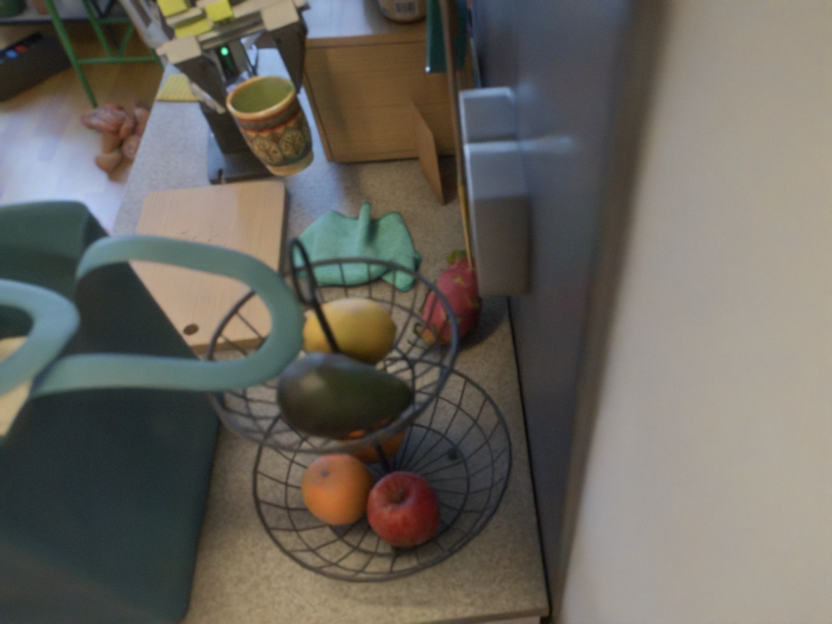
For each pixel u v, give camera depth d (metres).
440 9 0.540
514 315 0.706
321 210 0.881
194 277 0.785
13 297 0.423
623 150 0.164
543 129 0.293
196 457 0.622
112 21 2.629
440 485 0.650
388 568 0.603
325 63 0.803
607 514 0.275
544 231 0.331
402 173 0.925
